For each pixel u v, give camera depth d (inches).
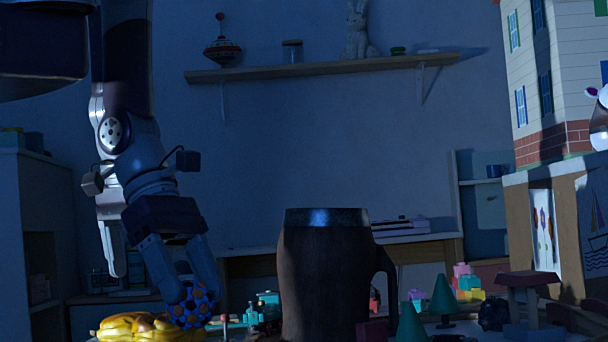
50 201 149.93
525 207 91.16
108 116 62.11
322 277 63.18
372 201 174.27
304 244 63.59
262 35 176.30
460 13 180.31
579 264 75.79
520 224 93.43
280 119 174.63
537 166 91.17
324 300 63.15
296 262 63.57
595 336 50.99
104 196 69.32
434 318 72.78
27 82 54.19
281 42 176.47
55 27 53.66
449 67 178.79
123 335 67.79
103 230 70.01
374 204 174.23
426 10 179.78
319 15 177.77
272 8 177.12
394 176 175.23
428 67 178.43
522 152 96.20
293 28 177.01
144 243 58.87
